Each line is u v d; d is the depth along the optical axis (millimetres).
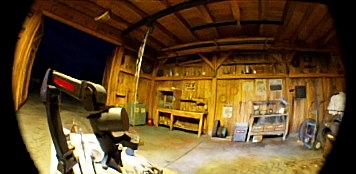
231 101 3705
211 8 2609
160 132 3738
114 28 3671
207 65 4447
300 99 2131
